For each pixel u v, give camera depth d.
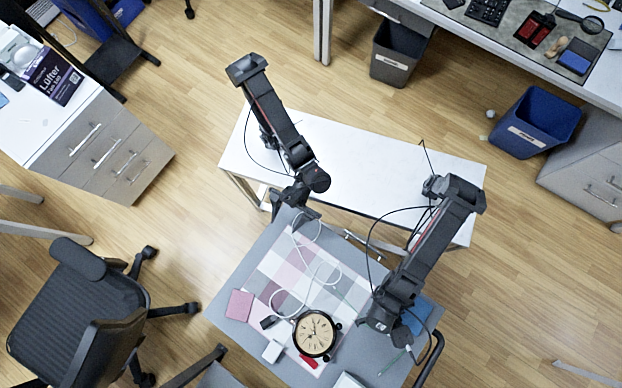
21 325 1.346
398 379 0.909
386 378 0.911
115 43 2.084
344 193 1.100
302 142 0.826
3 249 1.874
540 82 2.022
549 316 1.669
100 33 2.116
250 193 1.506
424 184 1.096
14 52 1.302
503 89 2.019
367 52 2.128
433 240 0.678
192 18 2.246
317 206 1.869
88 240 1.817
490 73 2.052
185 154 1.987
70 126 1.247
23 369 1.700
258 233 1.841
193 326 1.723
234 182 1.317
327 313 0.961
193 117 2.052
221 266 1.800
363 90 2.055
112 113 1.376
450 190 0.654
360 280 0.982
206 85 2.110
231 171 1.143
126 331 1.116
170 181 1.944
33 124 1.238
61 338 1.326
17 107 1.260
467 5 1.301
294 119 1.181
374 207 1.084
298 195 0.826
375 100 2.034
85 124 1.297
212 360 1.498
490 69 2.060
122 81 2.143
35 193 1.958
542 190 1.843
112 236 1.869
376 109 2.017
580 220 1.791
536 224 1.794
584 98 1.240
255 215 1.869
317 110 2.031
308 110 2.033
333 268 0.995
